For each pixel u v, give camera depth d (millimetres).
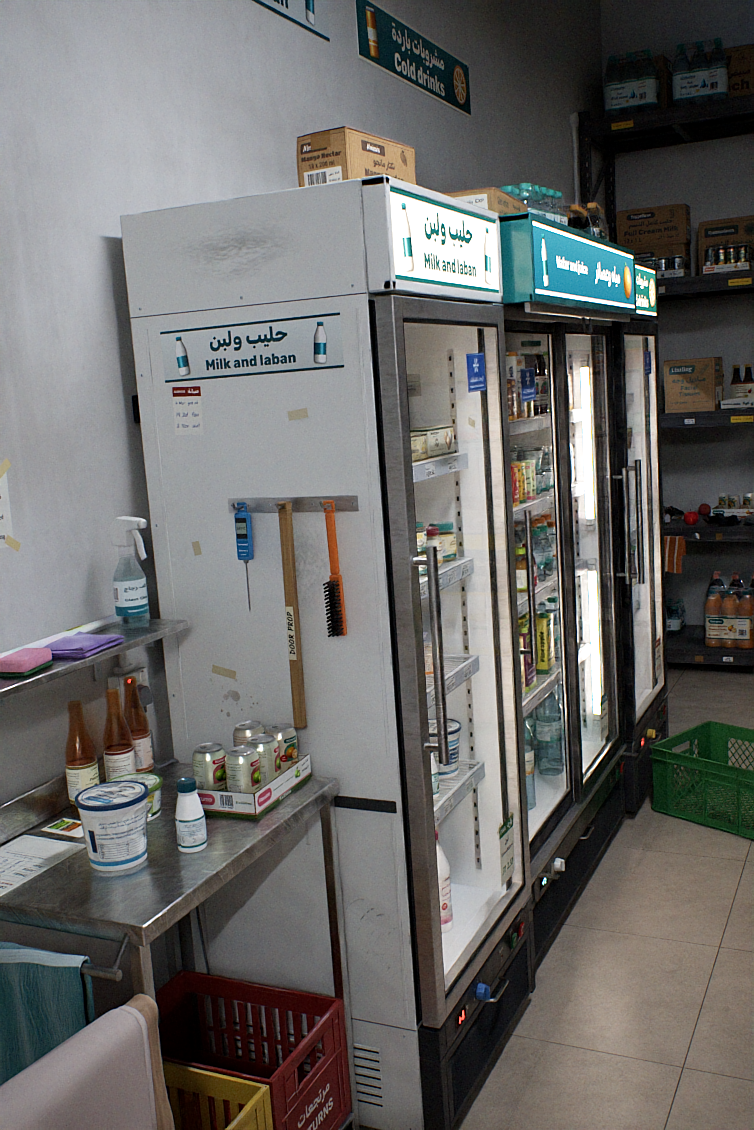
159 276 2302
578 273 3077
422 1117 2393
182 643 2439
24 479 2135
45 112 2181
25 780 2143
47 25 2185
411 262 2185
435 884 2310
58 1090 1431
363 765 2301
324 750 2334
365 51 3471
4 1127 1337
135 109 2437
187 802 1949
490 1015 2646
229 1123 2143
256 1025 2447
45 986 1729
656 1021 2850
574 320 3343
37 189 2163
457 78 4191
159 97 2516
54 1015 1730
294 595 2256
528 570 2844
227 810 2116
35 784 2168
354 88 3412
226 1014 2477
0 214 2074
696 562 6486
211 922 2541
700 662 5977
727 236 5913
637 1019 2864
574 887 3452
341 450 2197
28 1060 1769
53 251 2204
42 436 2180
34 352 2158
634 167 6252
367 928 2366
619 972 3093
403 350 2144
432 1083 2366
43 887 1860
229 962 2539
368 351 2137
